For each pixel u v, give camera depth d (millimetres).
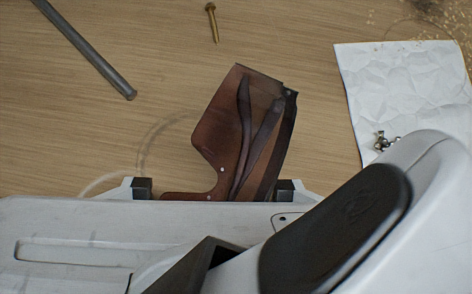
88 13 315
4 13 314
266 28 317
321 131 294
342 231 74
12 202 181
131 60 304
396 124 295
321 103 300
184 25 314
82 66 302
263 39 314
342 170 287
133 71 302
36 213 174
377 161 83
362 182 80
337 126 296
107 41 308
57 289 129
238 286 80
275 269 76
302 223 84
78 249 156
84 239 158
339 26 320
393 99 302
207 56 307
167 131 290
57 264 142
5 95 293
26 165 278
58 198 188
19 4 316
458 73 312
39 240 157
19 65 300
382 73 306
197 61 306
